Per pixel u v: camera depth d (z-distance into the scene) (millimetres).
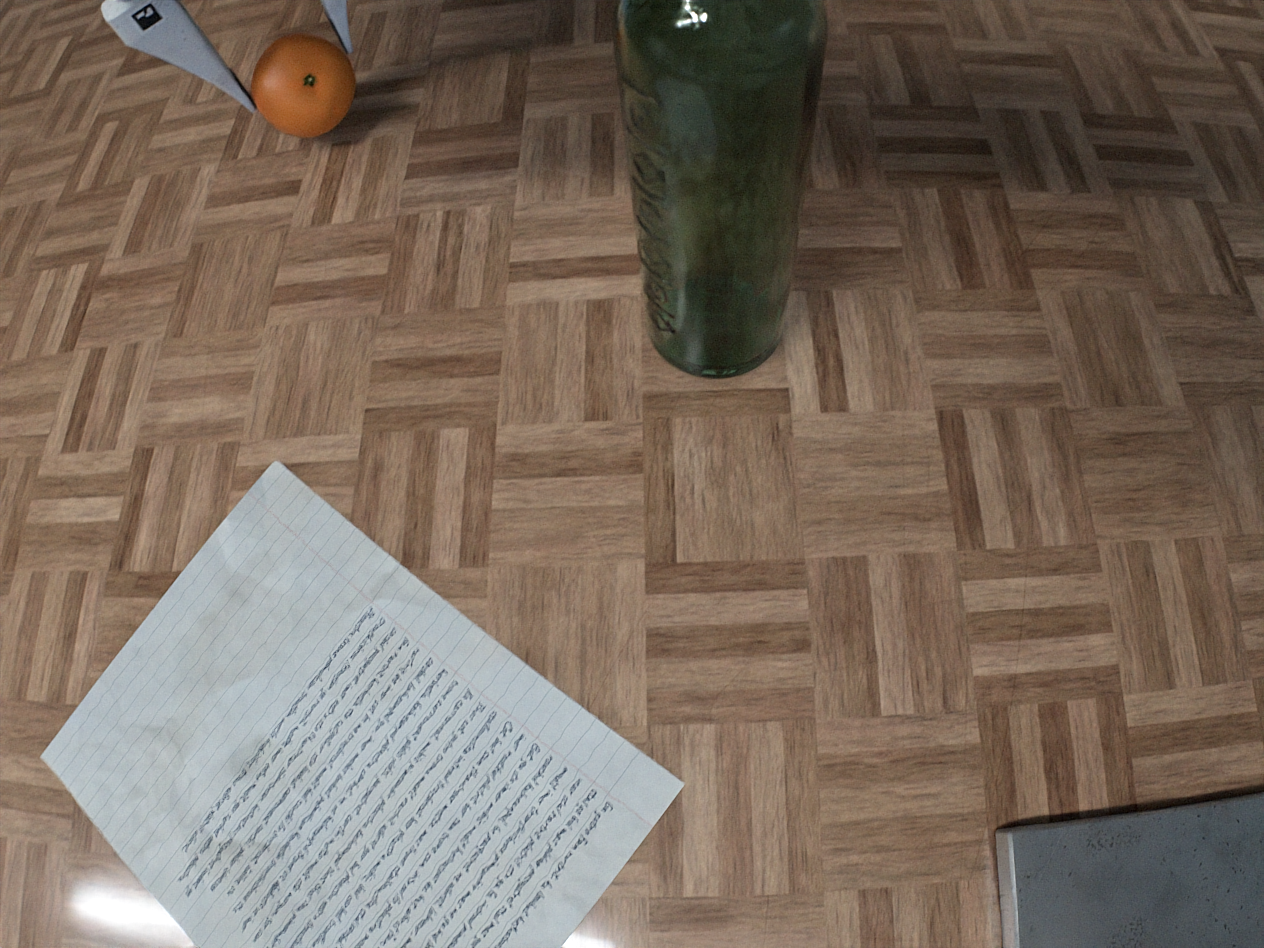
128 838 351
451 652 378
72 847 351
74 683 385
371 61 549
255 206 501
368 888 338
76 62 606
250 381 447
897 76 501
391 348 446
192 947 331
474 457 416
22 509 429
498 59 535
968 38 514
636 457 409
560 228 468
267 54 450
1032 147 471
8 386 467
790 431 407
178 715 374
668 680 366
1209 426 390
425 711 368
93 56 605
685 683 365
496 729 362
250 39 580
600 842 340
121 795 360
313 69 457
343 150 513
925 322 426
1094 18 520
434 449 419
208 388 448
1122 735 336
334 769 360
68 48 618
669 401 419
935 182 463
